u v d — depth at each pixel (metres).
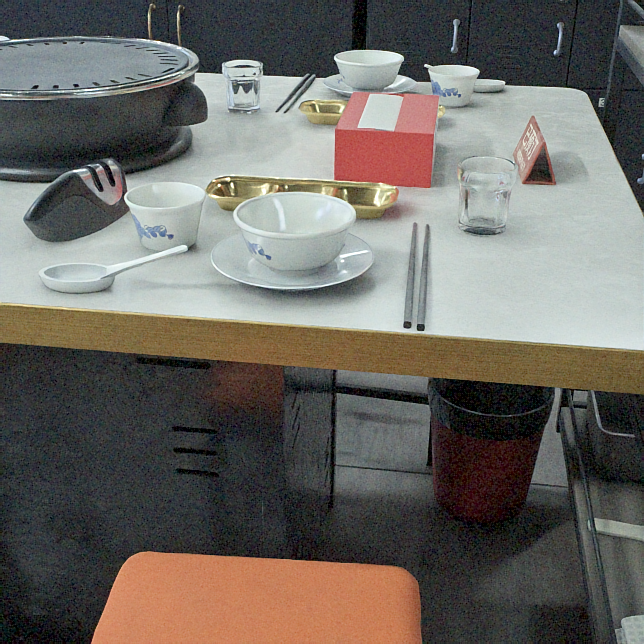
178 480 1.121
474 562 1.589
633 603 1.287
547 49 2.778
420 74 2.866
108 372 1.062
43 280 0.803
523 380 0.746
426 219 0.973
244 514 1.130
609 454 1.509
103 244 0.903
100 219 0.940
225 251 0.852
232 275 0.800
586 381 0.738
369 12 2.805
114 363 1.055
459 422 1.575
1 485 1.166
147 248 0.884
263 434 1.066
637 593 1.305
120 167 0.982
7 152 1.065
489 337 0.737
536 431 1.589
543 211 0.997
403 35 2.820
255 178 1.028
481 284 0.827
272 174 1.104
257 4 2.831
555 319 0.766
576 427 1.610
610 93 1.470
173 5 2.870
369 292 0.810
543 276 0.844
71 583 1.227
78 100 1.021
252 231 0.785
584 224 0.963
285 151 1.189
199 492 1.124
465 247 0.905
